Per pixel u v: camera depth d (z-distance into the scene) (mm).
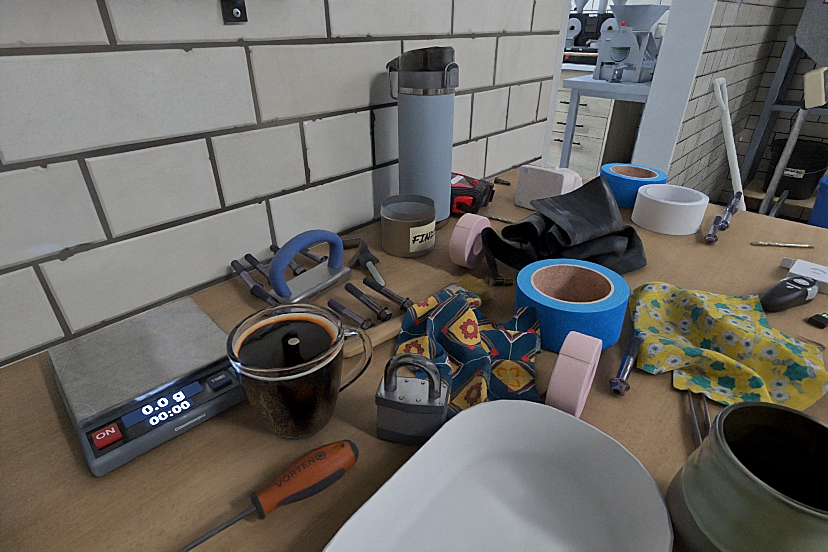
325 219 661
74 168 421
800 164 2623
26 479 323
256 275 581
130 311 502
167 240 505
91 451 320
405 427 339
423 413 328
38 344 448
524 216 757
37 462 335
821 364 431
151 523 295
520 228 590
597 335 429
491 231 564
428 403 326
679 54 1782
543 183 750
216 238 547
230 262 572
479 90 822
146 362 391
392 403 330
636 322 472
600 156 3231
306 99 572
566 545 280
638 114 3460
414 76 585
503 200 824
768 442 262
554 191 743
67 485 319
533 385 403
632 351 414
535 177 756
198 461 337
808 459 249
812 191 2710
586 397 380
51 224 422
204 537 272
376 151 689
